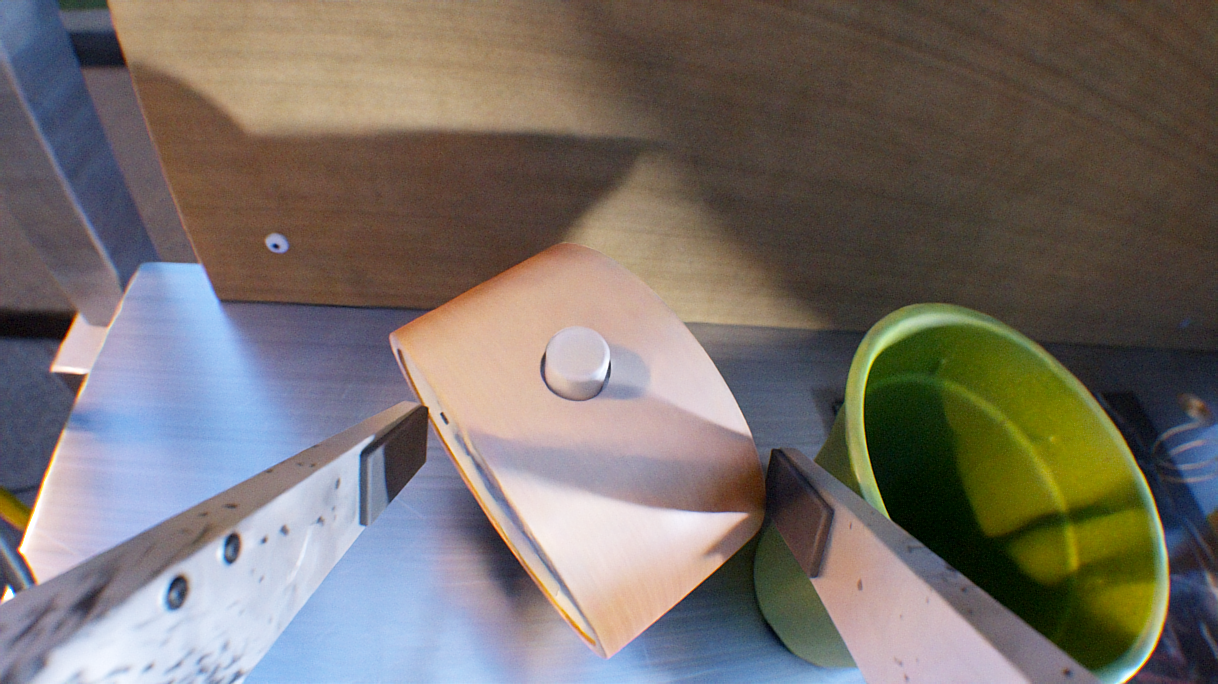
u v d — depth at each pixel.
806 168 0.215
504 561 0.195
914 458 0.205
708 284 0.266
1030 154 0.218
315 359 0.226
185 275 0.234
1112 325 0.361
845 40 0.171
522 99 0.178
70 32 1.406
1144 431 0.329
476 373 0.097
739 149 0.205
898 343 0.163
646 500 0.096
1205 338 0.418
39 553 0.146
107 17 1.482
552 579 0.115
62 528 0.154
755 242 0.246
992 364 0.173
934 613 0.055
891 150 0.211
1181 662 0.215
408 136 0.183
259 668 0.150
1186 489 0.302
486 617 0.181
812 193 0.226
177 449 0.186
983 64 0.180
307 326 0.235
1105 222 0.261
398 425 0.101
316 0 0.140
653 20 0.161
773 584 0.187
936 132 0.205
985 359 0.173
